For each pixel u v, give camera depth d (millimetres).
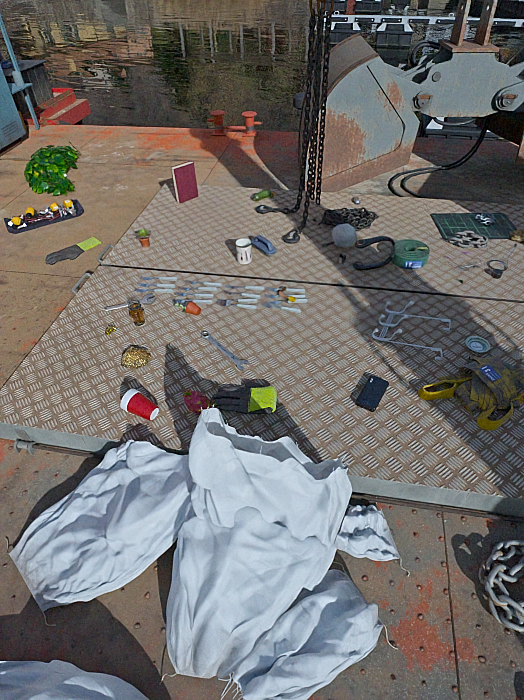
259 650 1083
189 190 2750
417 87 2682
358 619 1091
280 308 1970
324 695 1080
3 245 2694
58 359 1777
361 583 1268
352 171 2829
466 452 1426
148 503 1266
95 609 1231
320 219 2568
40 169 3288
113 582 1193
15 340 2059
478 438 1463
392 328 1869
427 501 1411
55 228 2831
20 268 2502
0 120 3670
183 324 1916
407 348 1780
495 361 1635
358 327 1878
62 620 1212
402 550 1332
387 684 1093
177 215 2643
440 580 1267
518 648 1139
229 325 1905
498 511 1379
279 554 1141
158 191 3193
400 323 1891
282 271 2192
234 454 1169
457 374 1672
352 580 1275
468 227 2466
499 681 1089
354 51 2658
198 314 1959
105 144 3937
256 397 1537
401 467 1393
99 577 1196
